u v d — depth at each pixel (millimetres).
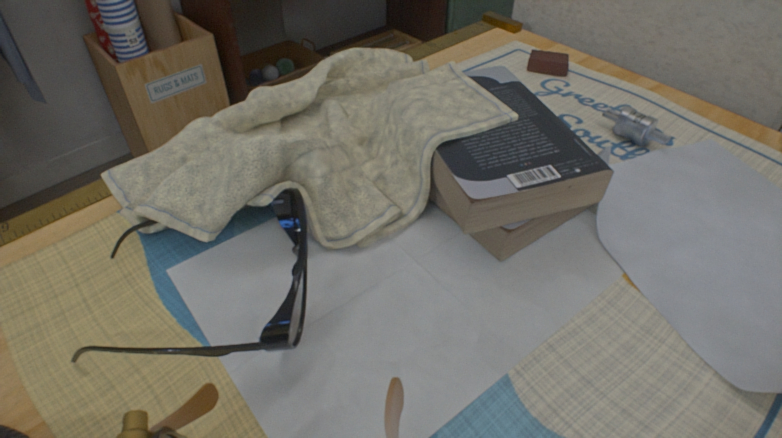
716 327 323
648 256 367
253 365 303
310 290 345
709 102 573
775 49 496
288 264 363
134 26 1472
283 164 361
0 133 1630
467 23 2398
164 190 355
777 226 393
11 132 1653
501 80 435
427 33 2392
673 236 384
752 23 501
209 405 268
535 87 555
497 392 291
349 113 503
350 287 348
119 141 1931
